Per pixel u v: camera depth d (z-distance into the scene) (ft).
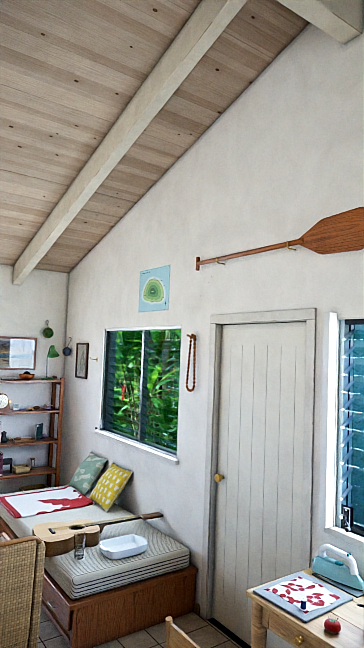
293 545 8.935
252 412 10.056
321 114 8.889
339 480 8.131
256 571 9.670
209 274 11.382
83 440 16.702
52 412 17.360
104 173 11.926
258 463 9.822
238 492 10.256
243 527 10.061
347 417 8.231
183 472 11.723
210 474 10.818
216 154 11.463
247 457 10.099
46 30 8.700
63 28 8.707
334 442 8.176
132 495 13.679
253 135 10.412
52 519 12.509
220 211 11.192
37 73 9.573
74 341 17.955
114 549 10.728
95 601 9.488
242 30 9.249
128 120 10.629
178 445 11.972
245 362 10.341
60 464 18.302
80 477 15.050
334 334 8.253
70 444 17.628
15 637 7.961
